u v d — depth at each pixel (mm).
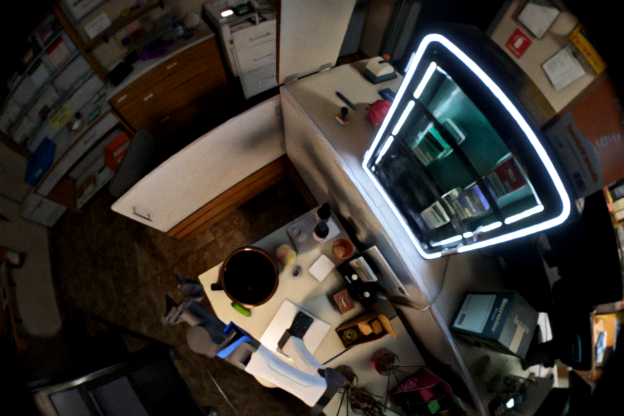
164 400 1080
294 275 879
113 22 780
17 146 682
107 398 662
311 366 510
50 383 396
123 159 965
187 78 1403
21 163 840
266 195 1779
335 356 813
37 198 1150
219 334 394
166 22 1137
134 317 1430
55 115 946
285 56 678
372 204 697
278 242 915
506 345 351
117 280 1509
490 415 450
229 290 674
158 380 1131
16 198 946
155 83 1248
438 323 599
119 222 1666
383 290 789
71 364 1016
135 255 1589
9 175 733
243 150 1096
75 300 1386
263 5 1341
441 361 689
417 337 842
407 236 670
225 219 1713
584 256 268
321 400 395
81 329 1302
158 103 1418
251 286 850
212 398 1284
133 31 998
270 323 811
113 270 1532
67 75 802
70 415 303
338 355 797
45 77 602
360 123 788
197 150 875
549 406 253
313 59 768
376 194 707
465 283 627
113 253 1577
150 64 1093
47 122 906
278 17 495
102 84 1167
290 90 829
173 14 1114
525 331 357
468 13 2388
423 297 630
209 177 1098
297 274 880
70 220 1636
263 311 833
